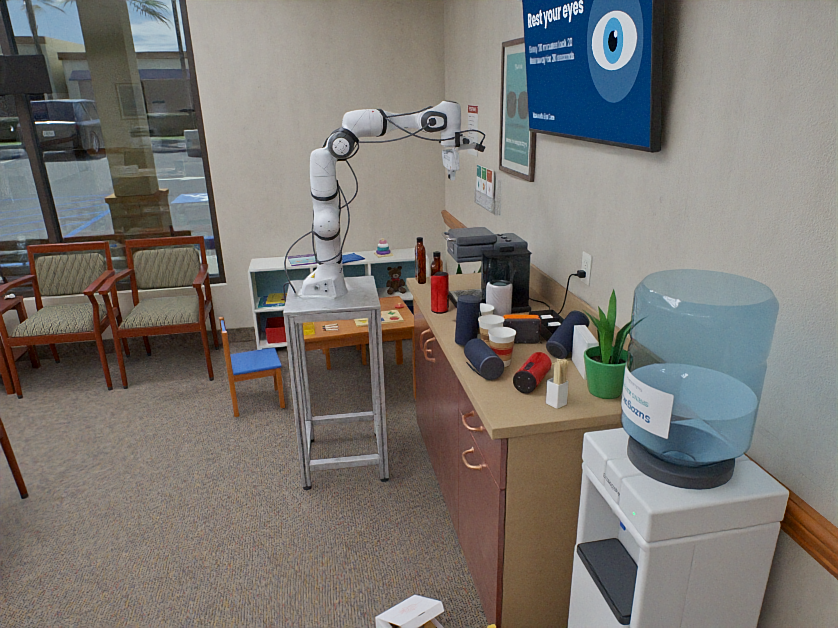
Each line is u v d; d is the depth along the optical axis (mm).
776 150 1288
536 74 2357
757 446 1423
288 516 2657
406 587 2265
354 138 2447
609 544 1550
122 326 3732
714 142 1480
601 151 2048
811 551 1267
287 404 3610
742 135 1384
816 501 1262
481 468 1886
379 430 2771
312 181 2526
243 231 4266
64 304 4209
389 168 4306
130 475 2968
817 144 1183
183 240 4112
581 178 2216
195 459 3087
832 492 1220
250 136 4058
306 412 3149
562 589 1883
